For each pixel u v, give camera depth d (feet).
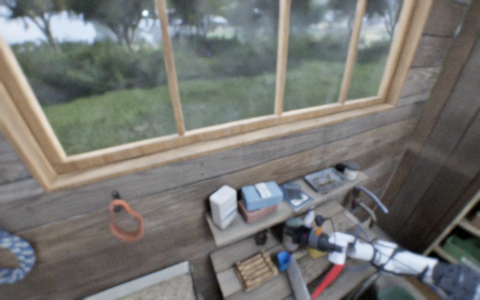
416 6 3.120
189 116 17.399
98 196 2.084
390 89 3.932
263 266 3.118
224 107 19.484
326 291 2.803
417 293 4.783
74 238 2.187
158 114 18.061
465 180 4.187
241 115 17.405
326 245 2.441
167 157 2.300
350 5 89.195
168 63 1.996
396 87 3.807
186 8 55.799
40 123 1.724
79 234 2.192
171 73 2.058
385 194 6.280
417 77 3.847
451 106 4.167
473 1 3.406
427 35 3.429
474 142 3.909
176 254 3.130
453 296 1.592
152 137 13.883
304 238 2.745
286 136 2.906
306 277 3.014
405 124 4.618
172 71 2.052
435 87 4.377
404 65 3.561
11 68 1.456
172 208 2.625
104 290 2.829
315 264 3.198
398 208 5.925
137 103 20.627
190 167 2.443
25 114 1.638
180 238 2.983
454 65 3.942
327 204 4.426
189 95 24.457
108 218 2.267
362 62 59.595
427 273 1.996
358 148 4.049
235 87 27.000
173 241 2.949
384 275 5.288
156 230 2.693
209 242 3.342
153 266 3.037
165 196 2.482
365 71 42.598
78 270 2.434
